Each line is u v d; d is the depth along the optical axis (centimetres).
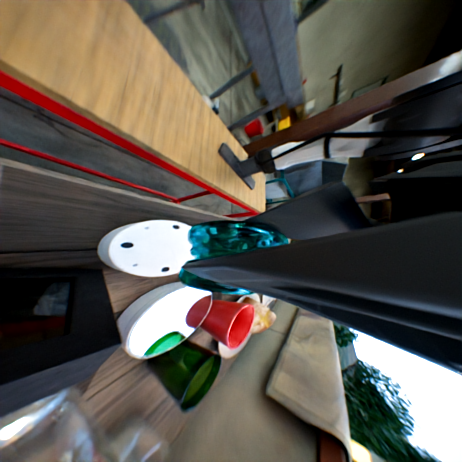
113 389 16.9
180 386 24.5
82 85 14.3
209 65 153.9
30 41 11.8
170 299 19.5
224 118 173.9
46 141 57.4
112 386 16.9
